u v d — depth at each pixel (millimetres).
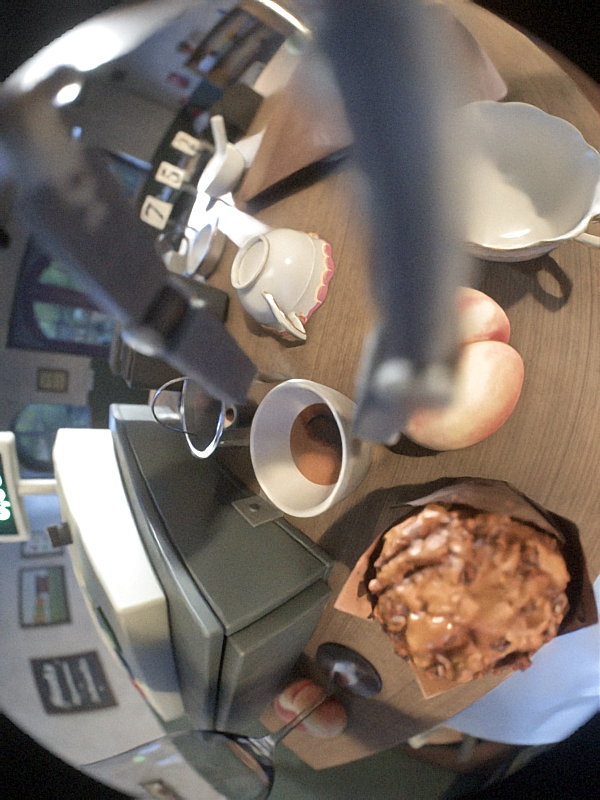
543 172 62
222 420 140
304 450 154
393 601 61
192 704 126
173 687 135
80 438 270
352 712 124
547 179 62
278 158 250
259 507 199
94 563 118
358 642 138
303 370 198
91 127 1455
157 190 2527
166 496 184
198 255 374
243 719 139
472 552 52
